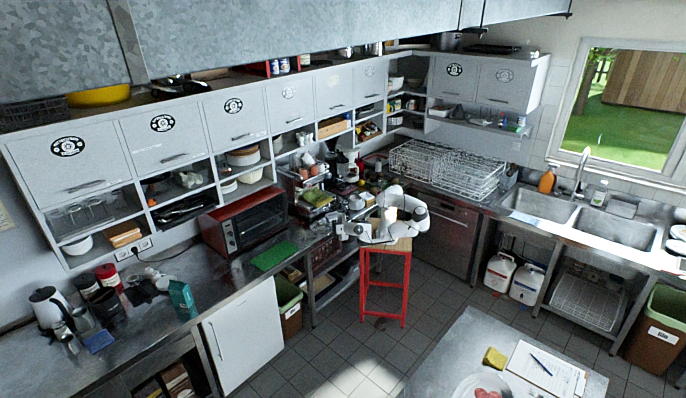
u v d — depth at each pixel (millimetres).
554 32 2764
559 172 3128
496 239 3805
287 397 2537
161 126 1931
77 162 1701
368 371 2699
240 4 751
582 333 2959
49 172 1634
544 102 2997
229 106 2189
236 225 2407
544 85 2949
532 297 3168
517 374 1704
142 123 1856
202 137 2126
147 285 2246
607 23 2535
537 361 1756
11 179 1774
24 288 1965
